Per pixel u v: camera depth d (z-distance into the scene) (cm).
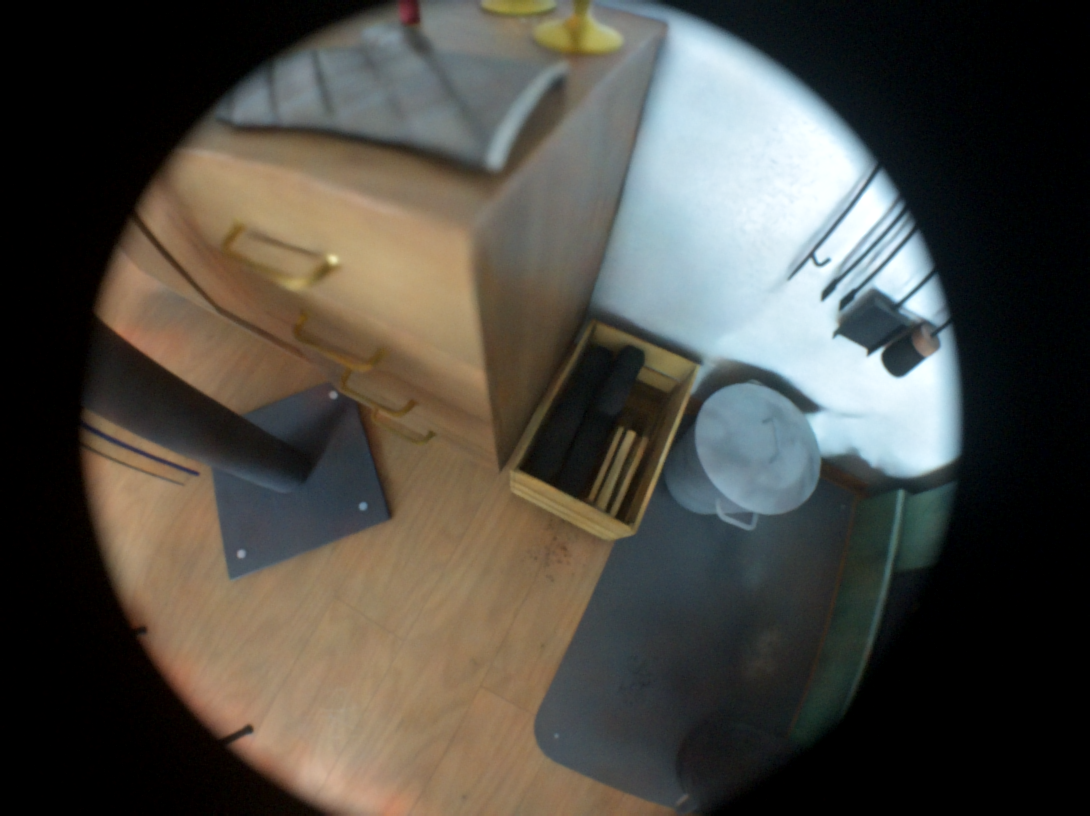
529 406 72.5
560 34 29.2
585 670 79.1
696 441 70.7
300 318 46.9
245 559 84.7
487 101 21.9
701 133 46.6
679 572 86.9
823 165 41.5
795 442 69.0
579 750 73.0
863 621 71.3
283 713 73.8
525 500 92.7
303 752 70.8
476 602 84.1
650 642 81.3
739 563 87.6
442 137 21.7
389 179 22.3
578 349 83.0
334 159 23.2
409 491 93.0
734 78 38.5
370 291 33.6
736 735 63.5
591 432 82.4
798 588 85.3
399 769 70.9
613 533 77.7
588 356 89.3
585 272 62.3
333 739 72.5
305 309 46.8
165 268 78.7
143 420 47.5
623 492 80.5
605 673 78.9
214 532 87.8
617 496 80.2
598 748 73.2
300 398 100.2
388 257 27.4
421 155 23.2
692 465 75.4
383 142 23.4
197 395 57.1
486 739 73.8
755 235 55.2
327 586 84.4
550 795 69.6
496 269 27.8
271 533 87.2
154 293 115.3
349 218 25.2
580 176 35.6
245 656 77.8
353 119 22.6
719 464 68.1
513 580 86.0
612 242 70.1
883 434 74.2
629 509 79.2
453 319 30.9
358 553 87.4
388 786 69.3
